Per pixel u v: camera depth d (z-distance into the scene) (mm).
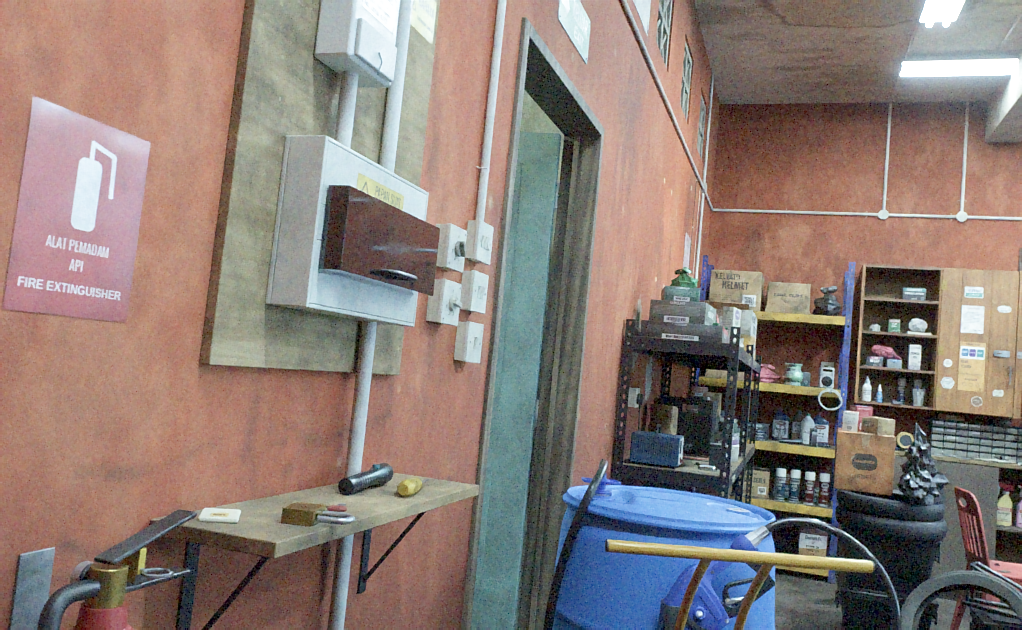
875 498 4006
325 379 1292
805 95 6121
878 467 4150
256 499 1136
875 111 6118
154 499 958
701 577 1566
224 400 1065
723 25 5078
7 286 760
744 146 6388
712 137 6170
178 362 980
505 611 2728
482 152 1837
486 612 2741
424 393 1644
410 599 1646
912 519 3939
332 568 1351
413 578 1653
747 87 6072
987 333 5455
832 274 6092
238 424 1095
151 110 913
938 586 3816
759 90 6109
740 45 5348
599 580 1820
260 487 1150
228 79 1030
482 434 1955
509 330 2817
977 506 4098
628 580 1783
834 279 6084
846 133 6165
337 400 1330
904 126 6045
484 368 1954
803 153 6246
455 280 1754
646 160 3726
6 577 780
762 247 6267
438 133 1624
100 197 854
